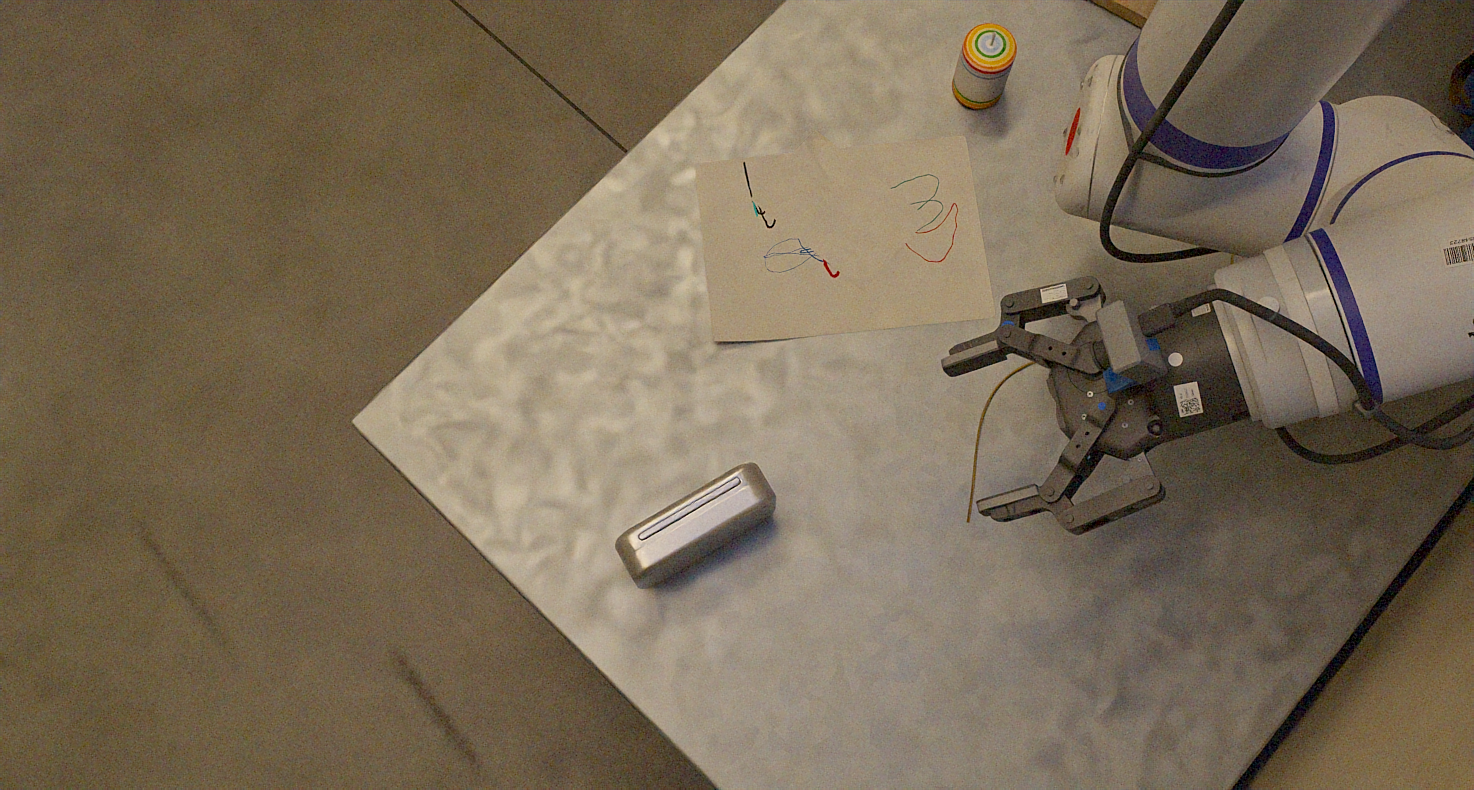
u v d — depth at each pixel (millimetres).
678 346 881
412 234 1835
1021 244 899
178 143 1884
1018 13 953
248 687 1653
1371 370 618
